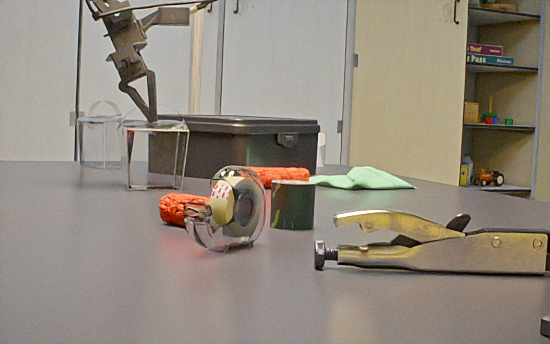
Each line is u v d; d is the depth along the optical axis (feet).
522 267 2.232
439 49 11.770
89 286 1.908
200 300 1.831
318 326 1.655
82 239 2.532
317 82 12.500
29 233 2.588
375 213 2.220
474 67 14.306
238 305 1.802
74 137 11.240
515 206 3.944
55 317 1.620
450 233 2.243
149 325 1.604
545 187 14.040
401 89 12.189
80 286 1.902
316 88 12.503
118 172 4.849
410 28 12.049
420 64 11.973
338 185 4.437
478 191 4.627
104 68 11.302
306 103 12.465
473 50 14.111
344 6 12.549
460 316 1.771
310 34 12.385
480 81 15.946
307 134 5.161
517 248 2.227
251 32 12.039
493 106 15.553
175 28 11.617
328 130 12.641
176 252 2.396
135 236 2.638
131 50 3.746
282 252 2.474
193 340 1.518
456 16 11.576
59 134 11.158
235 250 2.473
